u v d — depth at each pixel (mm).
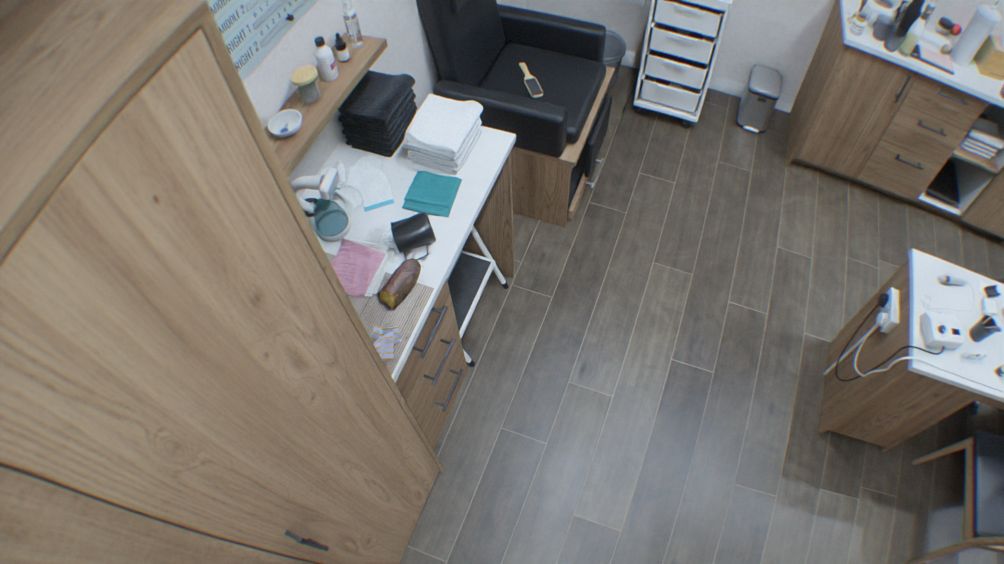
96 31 492
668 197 2872
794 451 2213
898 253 2684
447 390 2118
